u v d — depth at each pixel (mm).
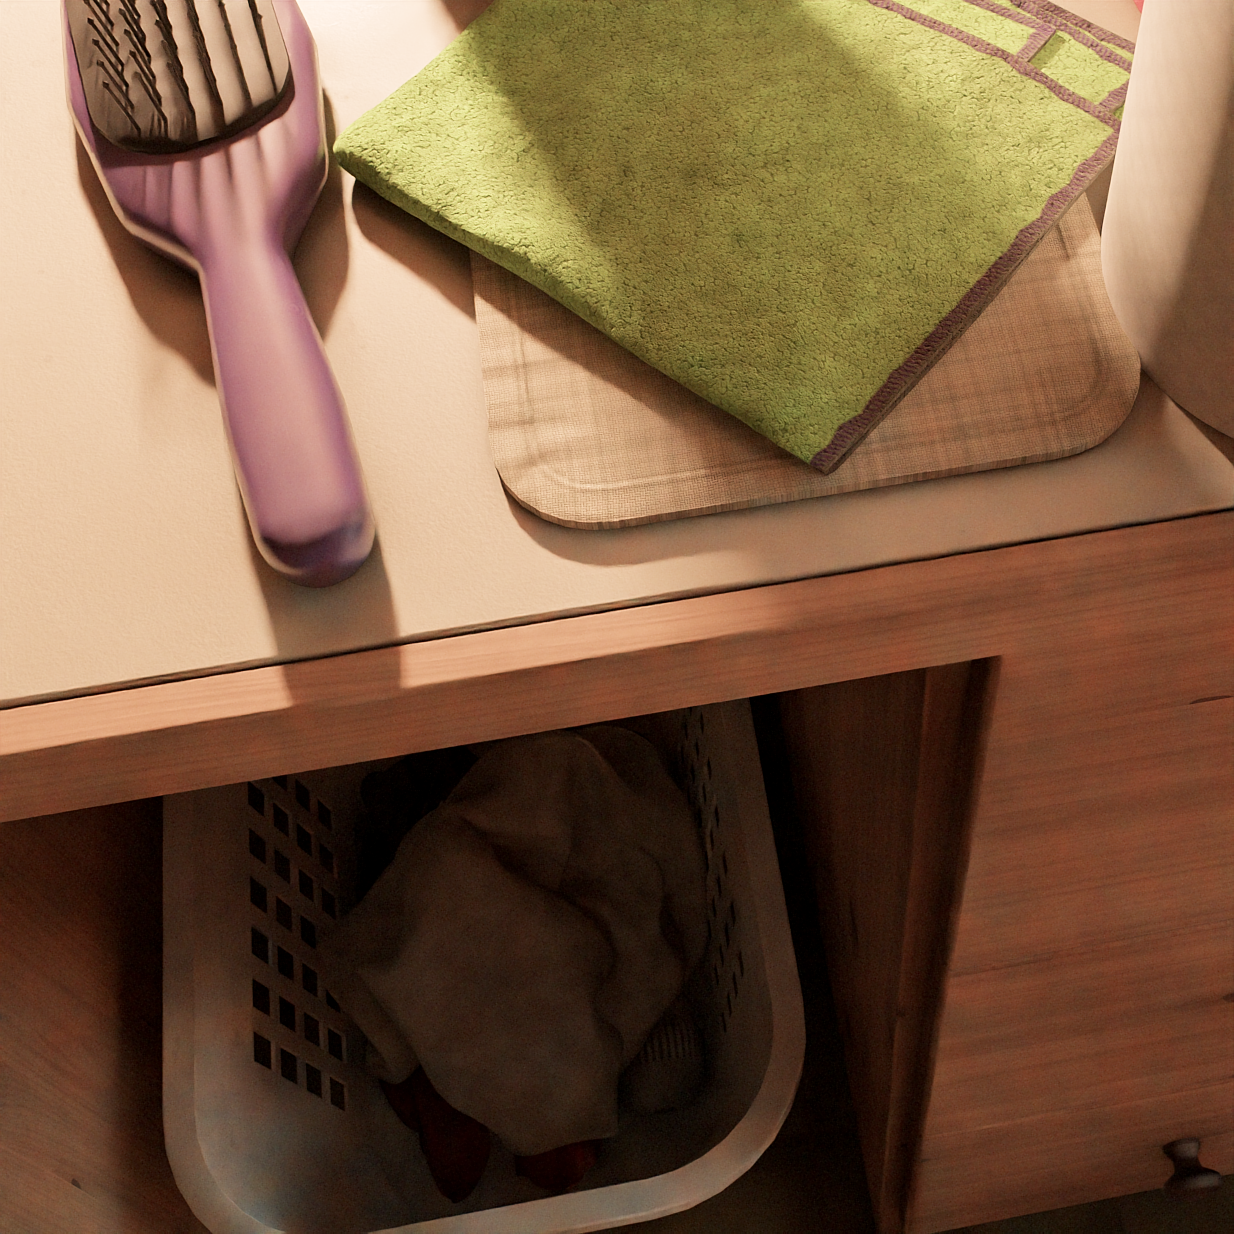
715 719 1141
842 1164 1232
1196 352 426
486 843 1180
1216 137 375
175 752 409
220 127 463
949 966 664
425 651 411
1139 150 411
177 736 402
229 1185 984
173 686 406
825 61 489
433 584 419
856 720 735
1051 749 507
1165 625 448
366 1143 1227
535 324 453
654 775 1240
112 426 442
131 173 462
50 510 429
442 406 445
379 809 1326
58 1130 920
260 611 416
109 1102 999
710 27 499
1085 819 559
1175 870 616
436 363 451
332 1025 1218
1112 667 468
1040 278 460
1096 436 436
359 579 420
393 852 1290
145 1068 1067
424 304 461
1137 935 671
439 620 415
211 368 451
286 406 423
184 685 406
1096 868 599
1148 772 535
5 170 483
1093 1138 968
